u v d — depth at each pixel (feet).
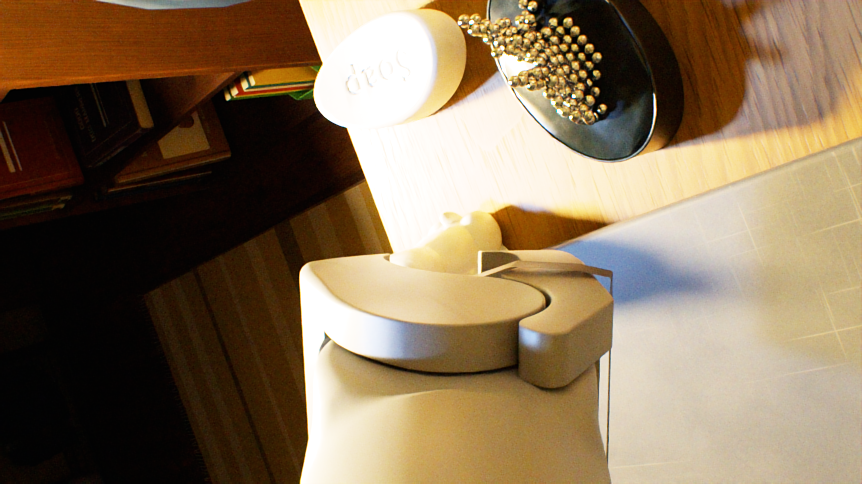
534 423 0.455
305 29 3.726
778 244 0.917
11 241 8.599
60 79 2.818
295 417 6.093
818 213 0.880
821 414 0.932
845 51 0.905
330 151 5.126
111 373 8.149
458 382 0.516
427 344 0.524
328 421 0.510
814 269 0.897
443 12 1.268
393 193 1.441
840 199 0.861
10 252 8.556
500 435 0.423
